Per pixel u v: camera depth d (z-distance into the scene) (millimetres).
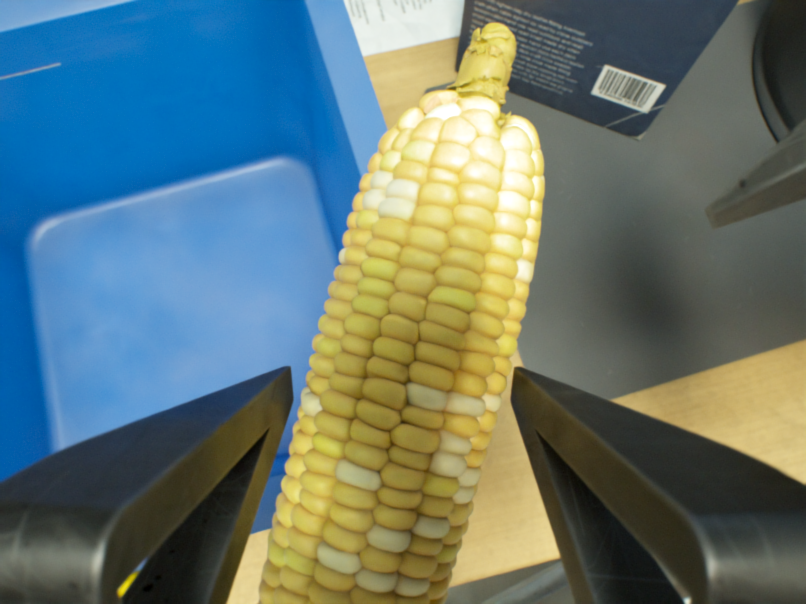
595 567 104
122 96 353
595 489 97
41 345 401
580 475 103
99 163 395
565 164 441
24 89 331
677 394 395
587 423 102
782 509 71
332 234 418
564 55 400
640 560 105
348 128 282
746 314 408
